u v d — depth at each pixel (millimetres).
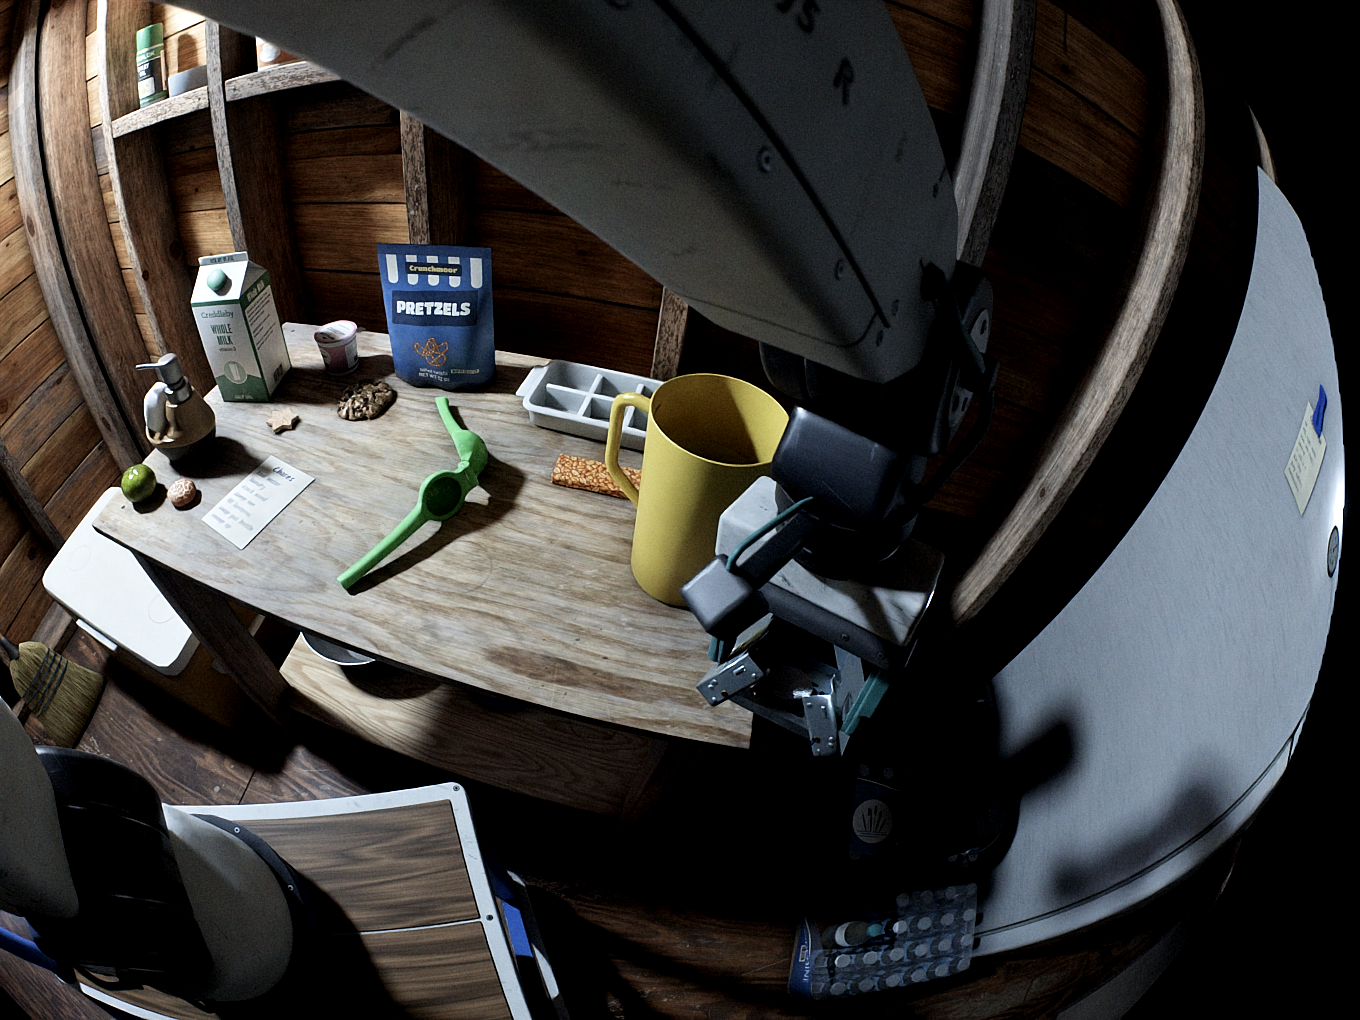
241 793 1052
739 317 144
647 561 573
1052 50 424
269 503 667
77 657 1202
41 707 914
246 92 681
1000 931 639
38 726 997
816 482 221
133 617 948
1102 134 473
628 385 835
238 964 203
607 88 57
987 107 488
